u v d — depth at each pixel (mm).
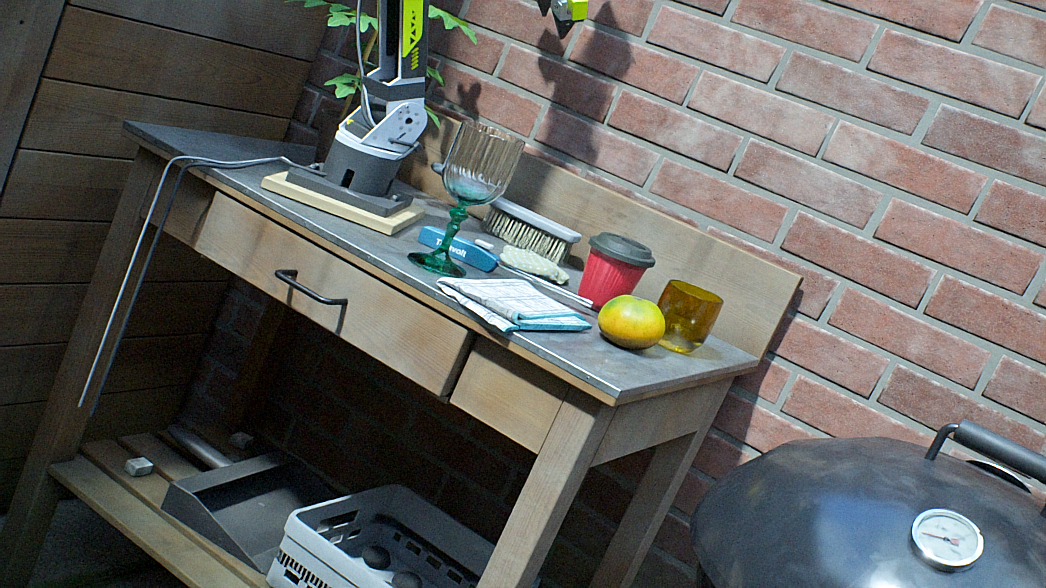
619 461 1623
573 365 1142
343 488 1872
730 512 1027
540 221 1588
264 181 1379
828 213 1485
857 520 952
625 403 1147
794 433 1499
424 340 1238
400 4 1362
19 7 1420
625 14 1636
